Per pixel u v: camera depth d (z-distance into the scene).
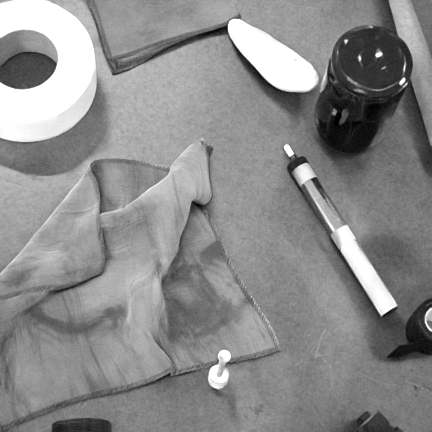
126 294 1.134
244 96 1.237
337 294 1.154
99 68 1.241
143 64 1.246
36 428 1.084
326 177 1.205
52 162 1.194
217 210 1.183
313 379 1.118
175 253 1.133
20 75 1.232
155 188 1.125
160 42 1.249
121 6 1.267
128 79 1.238
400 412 1.110
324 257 1.169
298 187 1.199
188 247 1.162
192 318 1.134
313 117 1.232
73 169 1.192
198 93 1.236
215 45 1.261
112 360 1.111
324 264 1.166
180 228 1.127
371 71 1.087
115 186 1.184
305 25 1.277
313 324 1.140
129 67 1.242
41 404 1.091
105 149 1.203
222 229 1.175
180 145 1.210
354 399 1.113
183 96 1.233
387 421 1.062
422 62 1.237
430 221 1.192
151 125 1.217
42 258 1.116
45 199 1.177
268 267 1.161
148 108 1.225
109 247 1.128
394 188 1.204
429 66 1.237
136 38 1.250
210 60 1.253
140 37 1.250
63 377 1.103
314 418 1.103
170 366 1.097
